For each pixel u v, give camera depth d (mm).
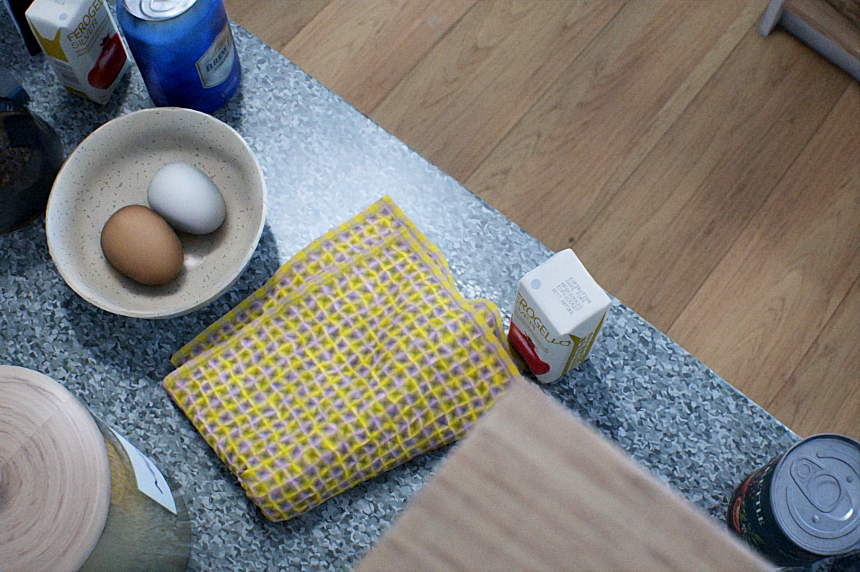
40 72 773
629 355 706
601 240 1723
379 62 1823
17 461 478
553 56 1830
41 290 718
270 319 694
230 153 709
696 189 1753
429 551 176
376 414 650
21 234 731
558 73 1819
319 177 745
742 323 1680
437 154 1768
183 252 721
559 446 182
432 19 1851
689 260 1713
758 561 176
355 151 752
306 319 691
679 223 1733
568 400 697
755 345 1669
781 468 584
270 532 668
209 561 661
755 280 1703
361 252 712
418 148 1772
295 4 1860
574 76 1817
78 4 670
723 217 1738
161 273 685
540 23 1851
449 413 667
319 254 713
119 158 719
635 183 1755
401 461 667
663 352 707
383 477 680
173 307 657
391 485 678
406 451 663
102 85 739
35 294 717
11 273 721
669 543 176
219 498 674
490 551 176
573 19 1854
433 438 668
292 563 662
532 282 610
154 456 682
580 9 1861
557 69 1821
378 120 1787
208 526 669
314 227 733
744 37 1849
